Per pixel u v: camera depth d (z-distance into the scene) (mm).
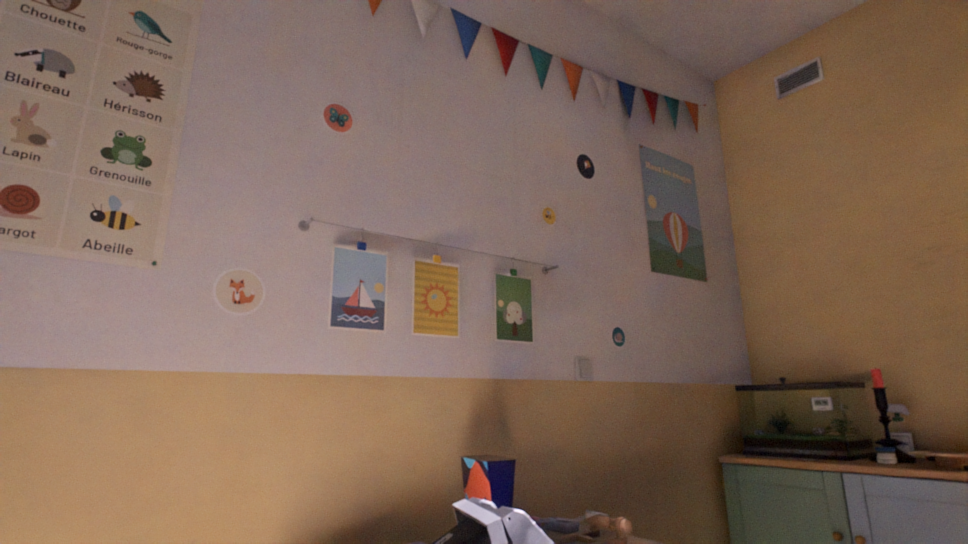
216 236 1190
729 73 2721
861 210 2158
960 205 1906
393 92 1555
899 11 2140
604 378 1850
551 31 2056
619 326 1952
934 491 1540
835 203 2239
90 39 1115
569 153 1976
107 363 1028
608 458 1784
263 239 1250
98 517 974
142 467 1028
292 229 1296
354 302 1296
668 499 1924
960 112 1941
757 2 2242
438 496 1387
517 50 1917
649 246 2156
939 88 2001
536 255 1771
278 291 1247
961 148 1925
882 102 2147
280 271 1259
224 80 1269
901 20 2131
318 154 1376
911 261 2001
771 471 1907
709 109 2702
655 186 2267
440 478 1401
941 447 1862
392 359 1386
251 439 1151
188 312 1127
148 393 1057
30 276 985
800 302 2301
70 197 1041
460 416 1474
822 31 2374
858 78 2230
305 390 1239
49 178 1027
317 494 1209
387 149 1504
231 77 1280
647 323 2054
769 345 2383
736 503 1993
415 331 1380
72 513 954
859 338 2105
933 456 1798
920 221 1995
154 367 1072
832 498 1744
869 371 2064
